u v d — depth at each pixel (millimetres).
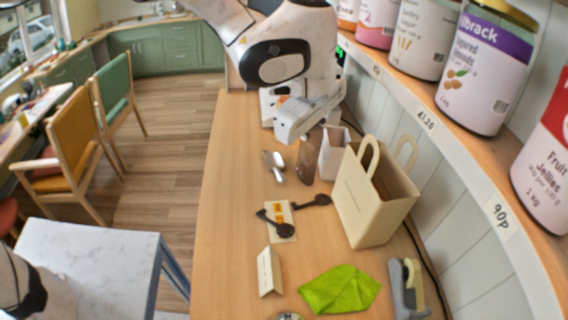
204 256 494
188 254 1422
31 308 217
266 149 774
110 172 1884
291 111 467
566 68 101
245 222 569
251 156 745
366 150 557
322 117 544
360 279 464
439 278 455
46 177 1171
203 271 468
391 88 368
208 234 536
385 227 476
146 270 429
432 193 513
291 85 430
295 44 328
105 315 339
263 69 339
